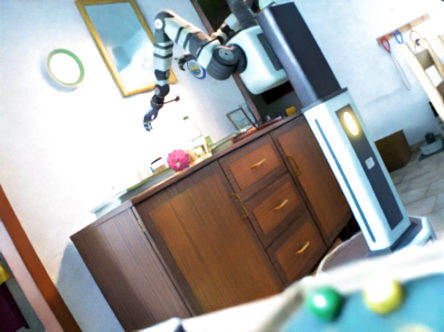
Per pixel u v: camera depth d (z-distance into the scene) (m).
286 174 2.414
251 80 1.736
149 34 2.614
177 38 1.686
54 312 1.717
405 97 4.307
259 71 1.683
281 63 1.650
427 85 1.156
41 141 1.895
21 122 1.839
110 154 2.172
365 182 1.668
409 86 4.241
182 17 2.950
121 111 2.302
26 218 1.747
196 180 1.880
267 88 1.780
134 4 2.587
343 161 1.655
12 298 3.922
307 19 4.465
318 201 2.583
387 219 1.704
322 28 4.431
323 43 4.494
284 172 2.407
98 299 1.897
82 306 1.828
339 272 0.283
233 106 3.071
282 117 2.796
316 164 2.700
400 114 4.403
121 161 2.212
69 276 1.824
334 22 4.344
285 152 2.472
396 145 4.085
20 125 1.831
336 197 2.768
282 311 0.283
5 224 1.661
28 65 1.934
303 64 1.614
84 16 2.251
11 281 4.145
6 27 1.883
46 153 1.900
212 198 1.919
